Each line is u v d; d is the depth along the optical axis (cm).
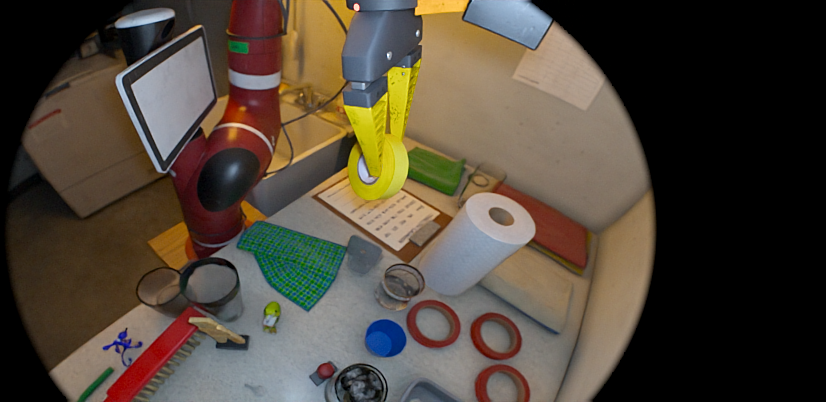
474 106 80.5
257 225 67.3
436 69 80.2
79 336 122.3
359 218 71.5
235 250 62.6
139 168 178.2
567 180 75.9
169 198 187.2
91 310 131.9
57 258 148.4
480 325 53.8
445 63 77.3
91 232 163.1
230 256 61.5
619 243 63.2
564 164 73.8
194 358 47.1
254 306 54.5
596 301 57.7
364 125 21.3
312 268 58.8
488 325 55.7
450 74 78.6
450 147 94.7
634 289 46.1
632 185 63.1
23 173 171.7
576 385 43.8
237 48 46.9
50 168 132.1
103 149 151.3
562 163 74.0
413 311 54.8
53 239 156.5
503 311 58.1
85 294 137.0
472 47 69.7
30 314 123.6
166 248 75.6
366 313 55.6
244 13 41.8
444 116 88.8
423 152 91.8
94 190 161.8
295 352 49.6
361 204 74.9
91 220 169.0
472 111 81.9
